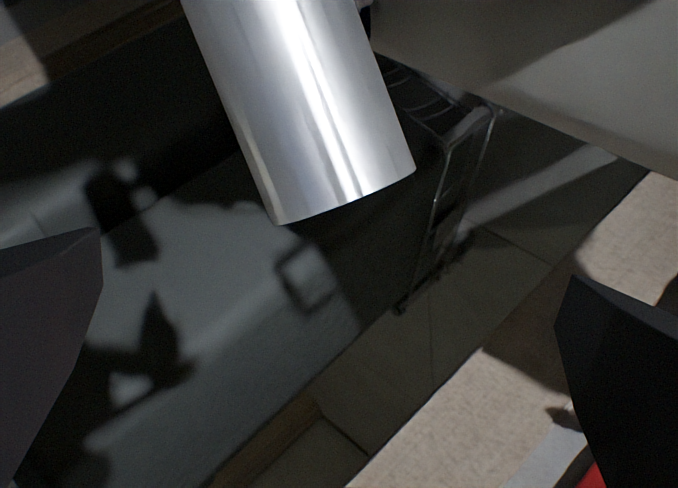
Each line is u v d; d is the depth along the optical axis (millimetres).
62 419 764
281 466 2855
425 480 644
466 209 1434
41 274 82
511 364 716
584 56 250
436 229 1179
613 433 92
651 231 815
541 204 1268
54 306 87
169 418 854
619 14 229
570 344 105
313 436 2929
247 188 958
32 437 88
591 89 258
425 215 1136
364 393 2479
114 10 1310
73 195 944
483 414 682
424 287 1416
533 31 259
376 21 320
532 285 1427
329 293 1004
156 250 890
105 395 784
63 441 754
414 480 645
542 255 1350
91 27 1276
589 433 97
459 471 647
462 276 1591
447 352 1858
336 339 1189
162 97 1038
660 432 83
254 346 917
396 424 2436
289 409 2920
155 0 1326
